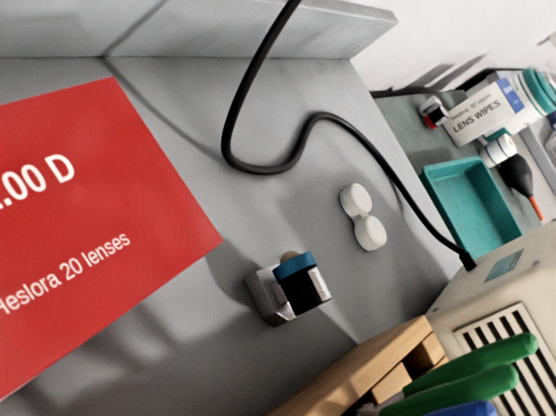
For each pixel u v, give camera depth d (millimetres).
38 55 360
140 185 252
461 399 269
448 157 1054
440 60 1065
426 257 617
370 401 349
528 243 539
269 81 553
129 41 404
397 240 588
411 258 592
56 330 195
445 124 1109
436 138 1055
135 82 419
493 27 1034
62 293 203
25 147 219
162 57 454
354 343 461
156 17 394
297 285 384
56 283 203
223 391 348
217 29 458
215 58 506
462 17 865
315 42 597
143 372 316
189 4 400
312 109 587
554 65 2157
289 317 401
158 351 329
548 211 1384
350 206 537
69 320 200
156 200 255
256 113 512
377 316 501
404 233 606
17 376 179
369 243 529
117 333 316
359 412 326
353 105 660
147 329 331
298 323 425
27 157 218
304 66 619
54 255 207
